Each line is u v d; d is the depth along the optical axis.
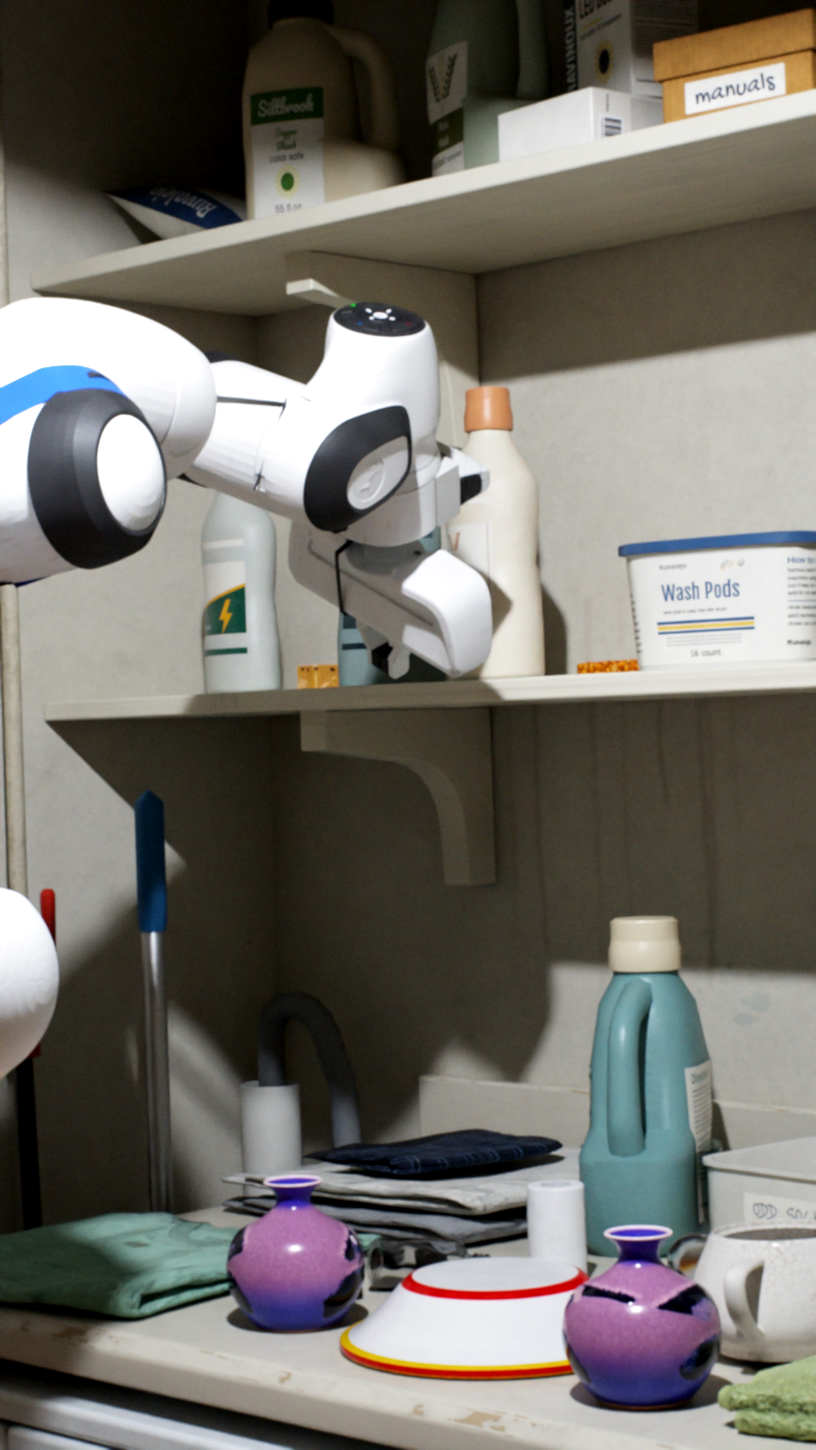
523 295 2.575
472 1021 2.634
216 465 1.961
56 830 2.625
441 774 2.559
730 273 2.403
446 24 2.404
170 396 1.706
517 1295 1.815
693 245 2.431
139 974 2.693
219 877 2.774
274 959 2.825
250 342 2.830
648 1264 1.696
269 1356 1.862
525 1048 2.586
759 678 2.015
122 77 2.716
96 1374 1.956
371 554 2.098
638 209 2.314
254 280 2.608
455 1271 1.887
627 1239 1.690
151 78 2.744
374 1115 2.730
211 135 2.800
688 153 2.094
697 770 2.436
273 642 2.527
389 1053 2.714
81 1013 2.639
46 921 2.512
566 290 2.537
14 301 2.609
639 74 2.199
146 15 2.742
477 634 2.066
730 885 2.412
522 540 2.275
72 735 2.643
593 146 2.121
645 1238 1.688
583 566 2.527
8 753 2.544
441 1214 2.260
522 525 2.274
